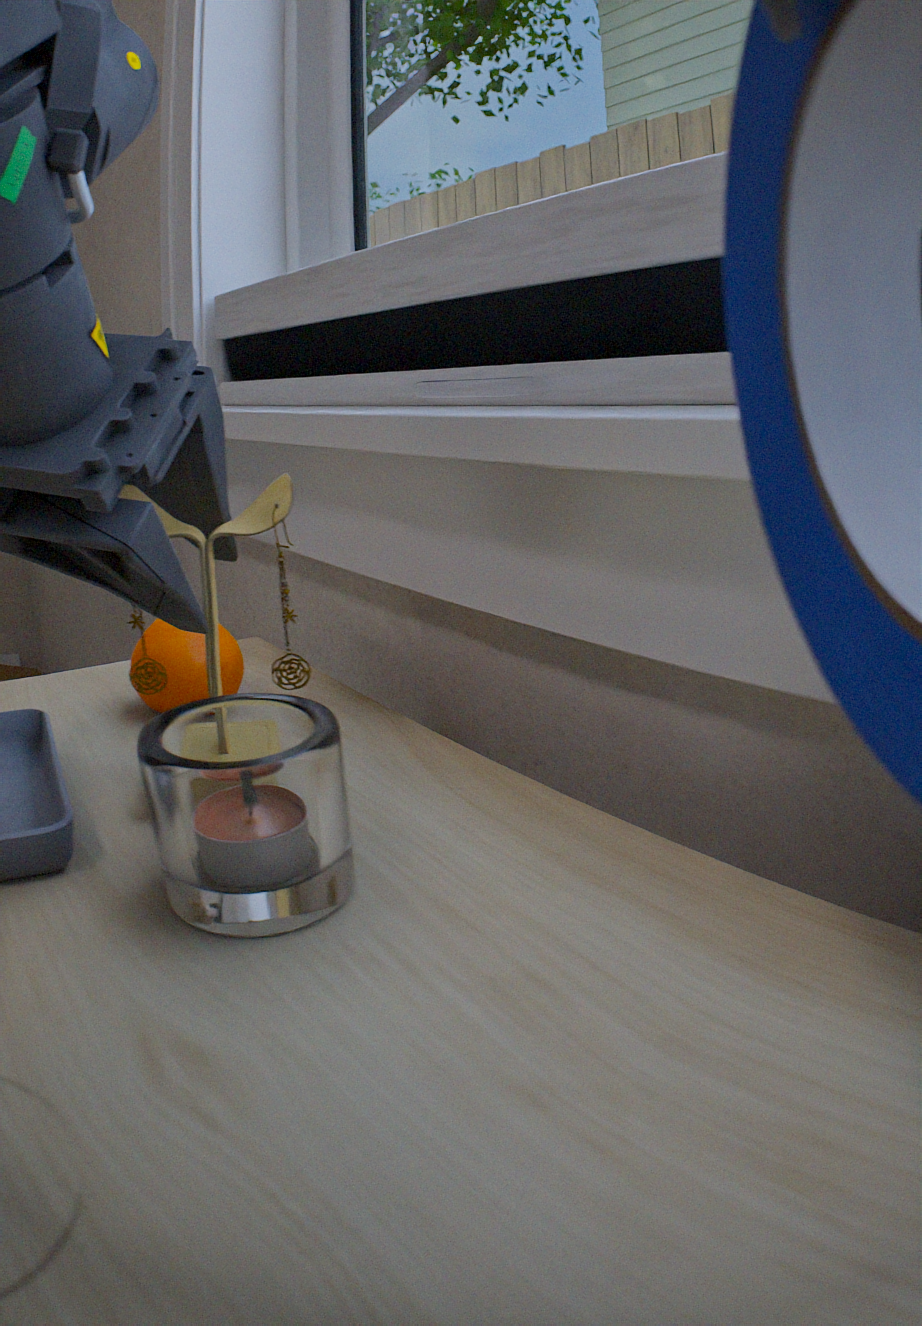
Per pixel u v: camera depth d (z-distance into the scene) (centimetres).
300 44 81.6
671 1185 12.6
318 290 61.3
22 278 22.6
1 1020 16.6
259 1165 13.1
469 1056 17.1
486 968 20.8
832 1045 16.2
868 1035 16.3
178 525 32.4
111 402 27.0
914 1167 11.8
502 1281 10.3
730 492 31.6
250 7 81.1
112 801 30.4
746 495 31.1
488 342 47.8
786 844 31.4
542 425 35.3
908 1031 16.1
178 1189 12.1
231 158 80.0
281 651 51.2
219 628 41.9
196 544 34.2
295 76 81.4
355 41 80.7
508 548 41.9
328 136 83.2
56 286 23.8
